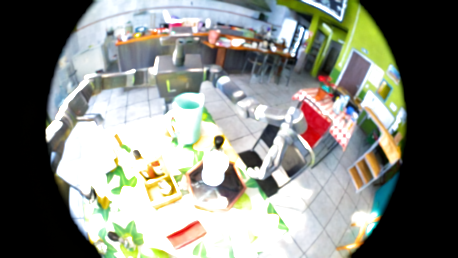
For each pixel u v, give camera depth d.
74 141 1.005
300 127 0.403
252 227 0.386
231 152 0.619
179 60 0.630
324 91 1.284
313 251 0.711
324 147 1.858
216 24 3.837
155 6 2.423
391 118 1.578
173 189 0.437
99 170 0.348
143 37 1.527
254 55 2.967
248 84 2.842
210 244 0.322
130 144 0.529
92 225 0.206
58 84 1.032
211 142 0.639
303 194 1.234
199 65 0.709
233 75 3.050
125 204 0.340
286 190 1.261
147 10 2.385
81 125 1.220
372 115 1.114
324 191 1.268
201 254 0.288
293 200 1.176
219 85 0.754
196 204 0.376
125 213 0.315
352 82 2.759
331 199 1.179
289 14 3.984
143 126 0.622
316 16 2.848
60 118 0.120
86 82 0.275
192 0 2.817
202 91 2.316
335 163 1.634
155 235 0.299
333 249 0.662
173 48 1.977
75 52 1.526
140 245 0.250
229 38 2.084
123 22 2.212
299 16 4.834
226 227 0.377
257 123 1.963
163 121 0.675
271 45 2.766
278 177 1.371
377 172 0.980
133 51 1.605
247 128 1.849
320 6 1.575
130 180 0.414
